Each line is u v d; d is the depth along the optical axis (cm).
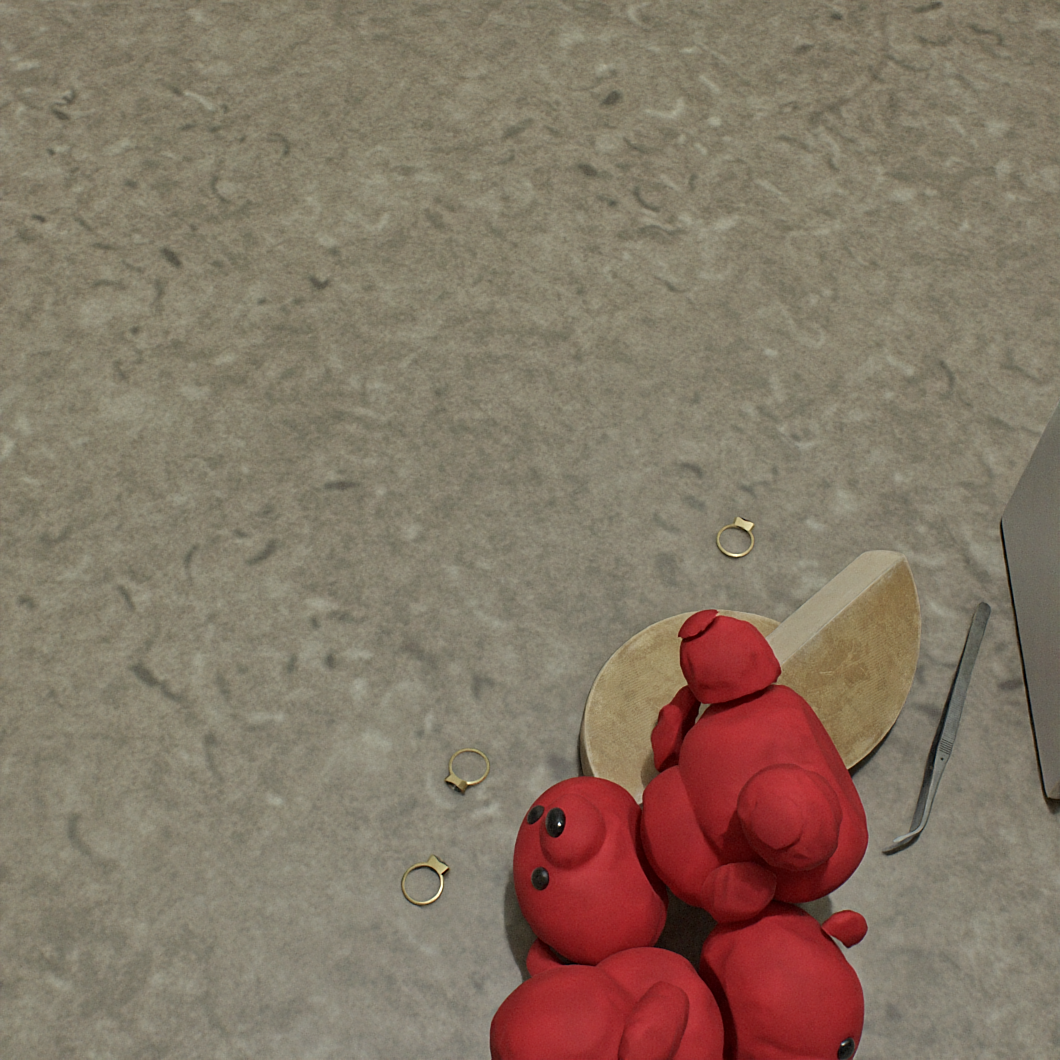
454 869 73.7
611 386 89.5
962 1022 70.5
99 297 92.2
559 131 100.6
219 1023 69.8
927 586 82.7
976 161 99.8
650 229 96.2
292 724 77.6
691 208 97.2
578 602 81.7
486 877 73.6
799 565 83.3
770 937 63.2
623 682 76.2
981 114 102.1
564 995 60.8
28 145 98.7
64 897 72.7
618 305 92.9
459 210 96.7
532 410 88.5
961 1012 70.7
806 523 84.7
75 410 87.8
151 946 71.6
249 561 82.7
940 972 71.7
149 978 70.8
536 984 62.1
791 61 104.6
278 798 75.5
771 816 59.4
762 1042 62.7
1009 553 82.8
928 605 82.1
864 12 107.3
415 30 105.4
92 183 97.1
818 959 62.7
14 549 82.8
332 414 88.0
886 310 93.0
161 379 89.1
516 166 98.9
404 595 81.8
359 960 71.4
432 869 73.7
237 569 82.4
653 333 91.7
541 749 77.2
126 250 94.3
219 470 85.8
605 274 94.2
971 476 86.6
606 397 89.1
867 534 84.4
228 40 104.4
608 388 89.5
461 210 96.7
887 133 101.1
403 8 106.6
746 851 63.8
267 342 90.7
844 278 94.3
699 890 66.2
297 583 82.0
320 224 95.8
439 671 79.4
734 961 63.5
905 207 97.6
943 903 73.4
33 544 83.0
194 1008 70.1
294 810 75.2
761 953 62.9
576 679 79.3
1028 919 73.1
